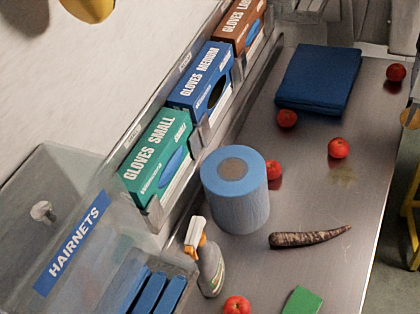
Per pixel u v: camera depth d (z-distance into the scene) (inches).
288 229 45.09
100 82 28.50
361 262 41.69
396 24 66.14
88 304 25.76
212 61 38.44
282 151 52.06
